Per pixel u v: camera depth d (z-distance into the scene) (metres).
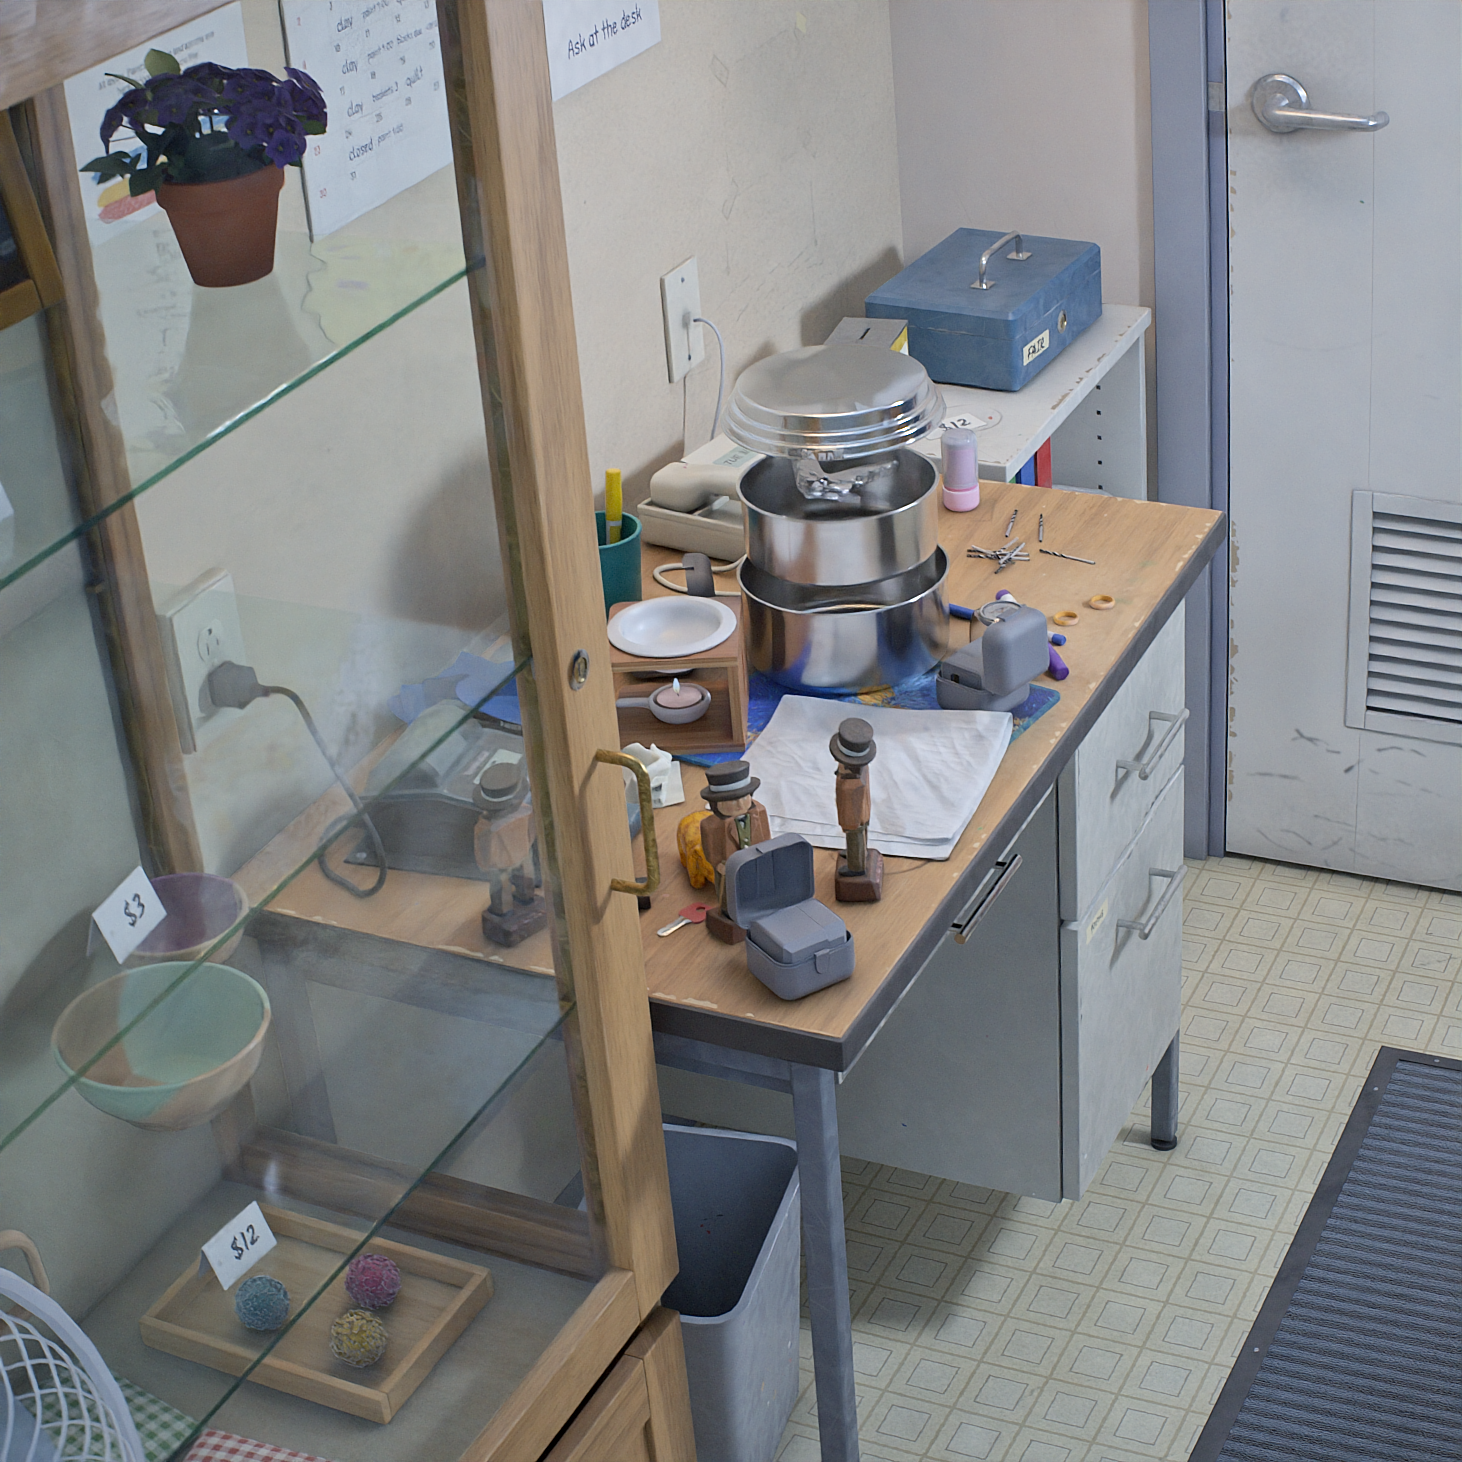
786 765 2.224
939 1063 2.597
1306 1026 3.121
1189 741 3.378
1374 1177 2.858
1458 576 3.142
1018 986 2.511
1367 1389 2.573
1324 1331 2.652
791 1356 2.582
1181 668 2.635
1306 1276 2.730
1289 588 3.233
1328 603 3.218
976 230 3.101
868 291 3.173
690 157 2.715
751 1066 1.994
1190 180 3.028
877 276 3.191
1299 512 3.180
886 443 2.217
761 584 2.428
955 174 3.171
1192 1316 2.700
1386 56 2.869
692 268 2.742
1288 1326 2.665
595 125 2.531
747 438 2.242
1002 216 3.170
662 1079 2.771
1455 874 3.312
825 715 2.289
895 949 1.993
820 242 3.031
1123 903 2.575
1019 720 2.270
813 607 2.471
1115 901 2.549
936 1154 2.654
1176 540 2.558
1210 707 3.360
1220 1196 2.865
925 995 2.565
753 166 2.848
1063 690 2.318
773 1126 2.733
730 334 2.860
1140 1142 2.959
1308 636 3.251
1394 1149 2.898
